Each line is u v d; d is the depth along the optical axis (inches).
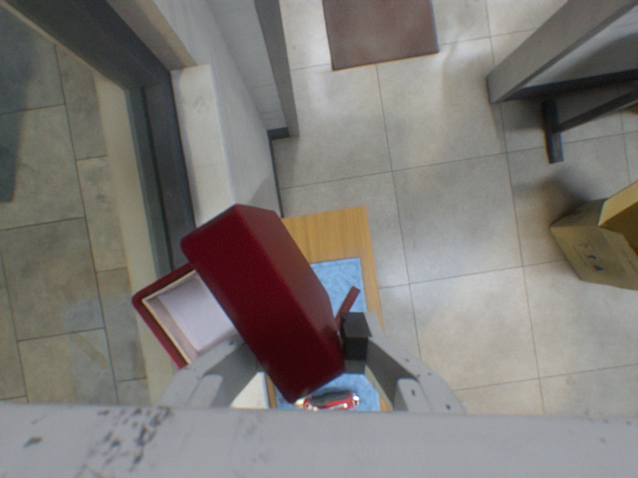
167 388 2.20
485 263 44.35
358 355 3.11
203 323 5.28
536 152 43.86
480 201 44.13
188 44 13.30
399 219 44.33
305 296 3.01
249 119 26.99
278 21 20.31
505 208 44.12
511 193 44.05
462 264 44.39
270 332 2.55
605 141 43.72
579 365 44.59
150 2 10.36
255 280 2.49
